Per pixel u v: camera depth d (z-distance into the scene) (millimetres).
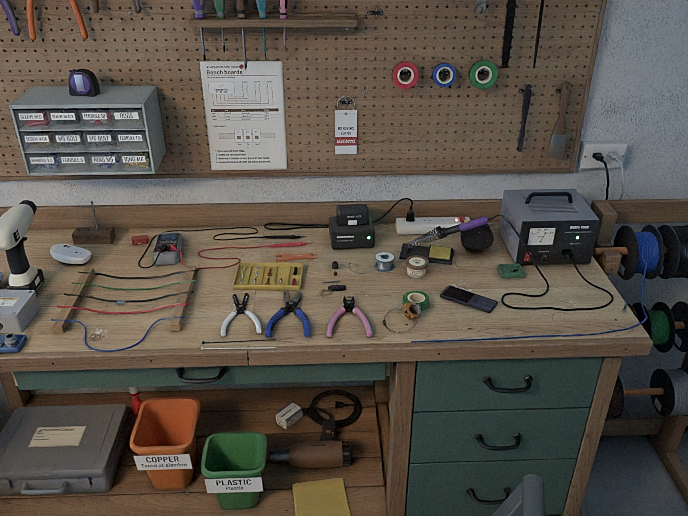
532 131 1809
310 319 1534
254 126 1766
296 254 1777
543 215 1696
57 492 1819
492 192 1925
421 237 1775
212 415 2144
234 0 1555
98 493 1878
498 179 1904
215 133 1772
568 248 1713
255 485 1762
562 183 1920
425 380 1561
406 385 1567
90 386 1526
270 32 1632
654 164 1901
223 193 1890
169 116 1743
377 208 1914
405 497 1773
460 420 1634
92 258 1767
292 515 1817
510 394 1596
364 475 1936
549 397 1606
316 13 1616
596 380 1584
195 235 1877
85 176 1816
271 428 2095
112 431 1955
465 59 1699
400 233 1877
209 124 1758
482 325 1516
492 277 1692
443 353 1456
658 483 2222
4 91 1692
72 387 1525
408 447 1675
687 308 1924
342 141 1795
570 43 1690
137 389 2052
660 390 2077
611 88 1779
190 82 1699
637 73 1761
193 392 2236
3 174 1807
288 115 1756
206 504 1847
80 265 1736
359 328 1505
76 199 1880
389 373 1571
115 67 1672
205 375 1524
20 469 1832
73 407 2040
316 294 1623
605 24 1692
